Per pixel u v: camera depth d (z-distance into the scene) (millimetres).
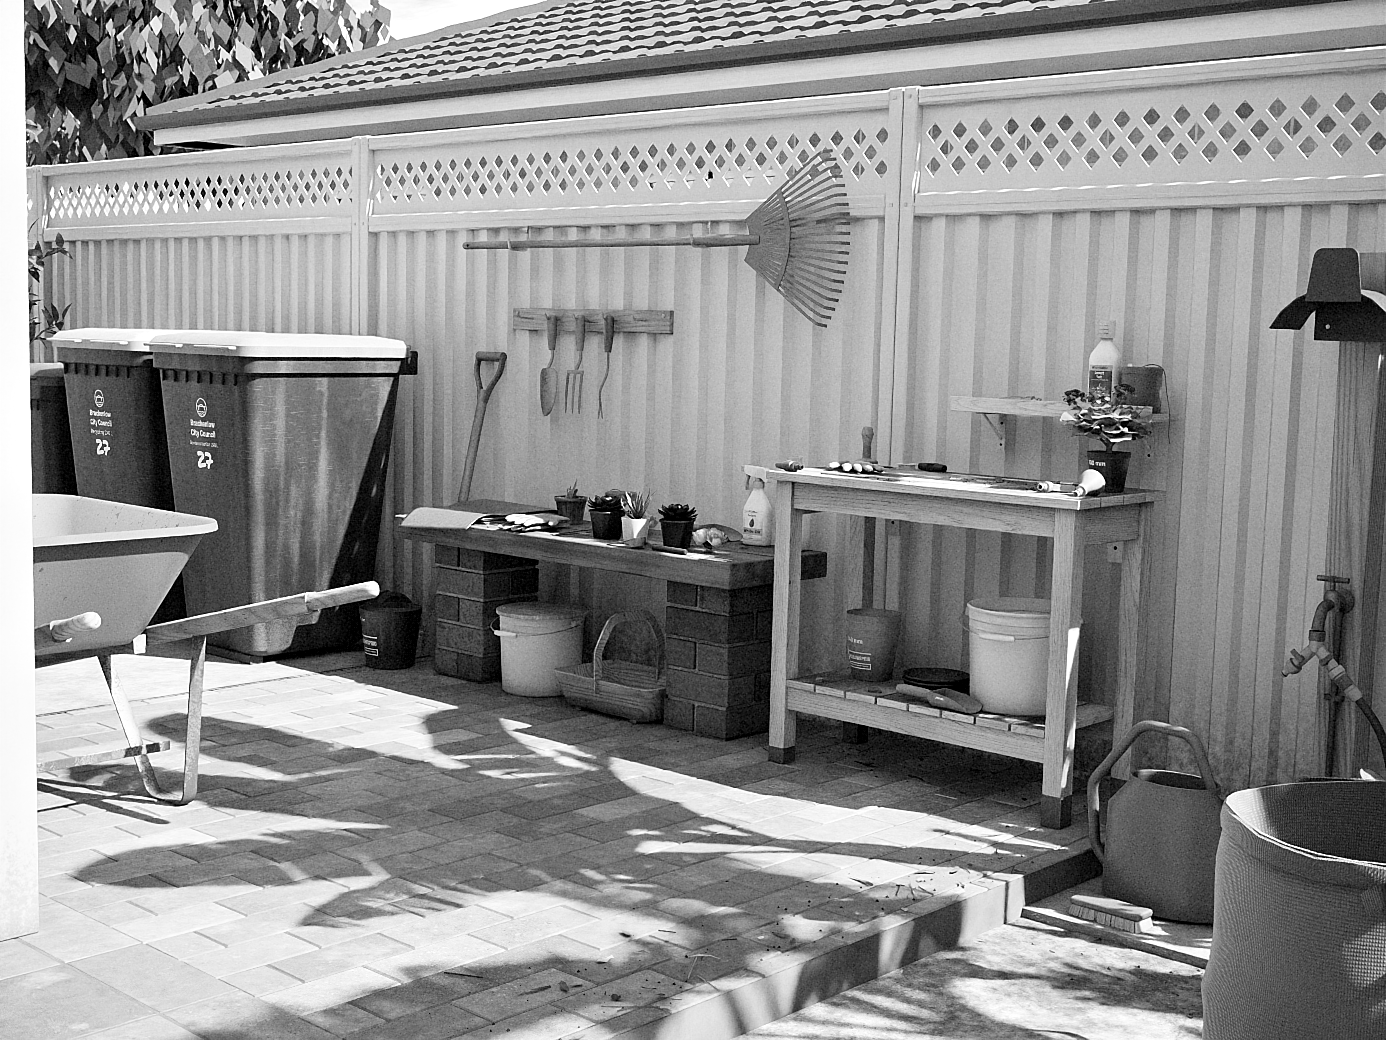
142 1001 2842
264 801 4036
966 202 4567
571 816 3979
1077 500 3851
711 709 4745
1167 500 4280
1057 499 3884
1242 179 4085
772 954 3128
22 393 3027
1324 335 3797
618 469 5519
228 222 6871
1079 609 3933
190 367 5574
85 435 6114
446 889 3444
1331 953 2365
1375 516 3787
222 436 5528
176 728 4726
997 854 3768
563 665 5242
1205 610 4231
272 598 5585
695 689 4785
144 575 3833
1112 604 4380
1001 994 3206
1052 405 4267
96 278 7626
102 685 5249
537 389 5785
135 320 7428
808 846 3794
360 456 5747
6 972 2951
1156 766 4346
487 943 3148
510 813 3990
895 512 4222
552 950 3123
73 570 3697
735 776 4372
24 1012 2785
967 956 3398
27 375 3031
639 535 4888
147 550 3805
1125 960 3398
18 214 2992
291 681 5384
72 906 3291
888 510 4235
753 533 4934
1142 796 3610
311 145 6472
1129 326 4306
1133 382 4142
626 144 5421
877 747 4711
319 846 3703
